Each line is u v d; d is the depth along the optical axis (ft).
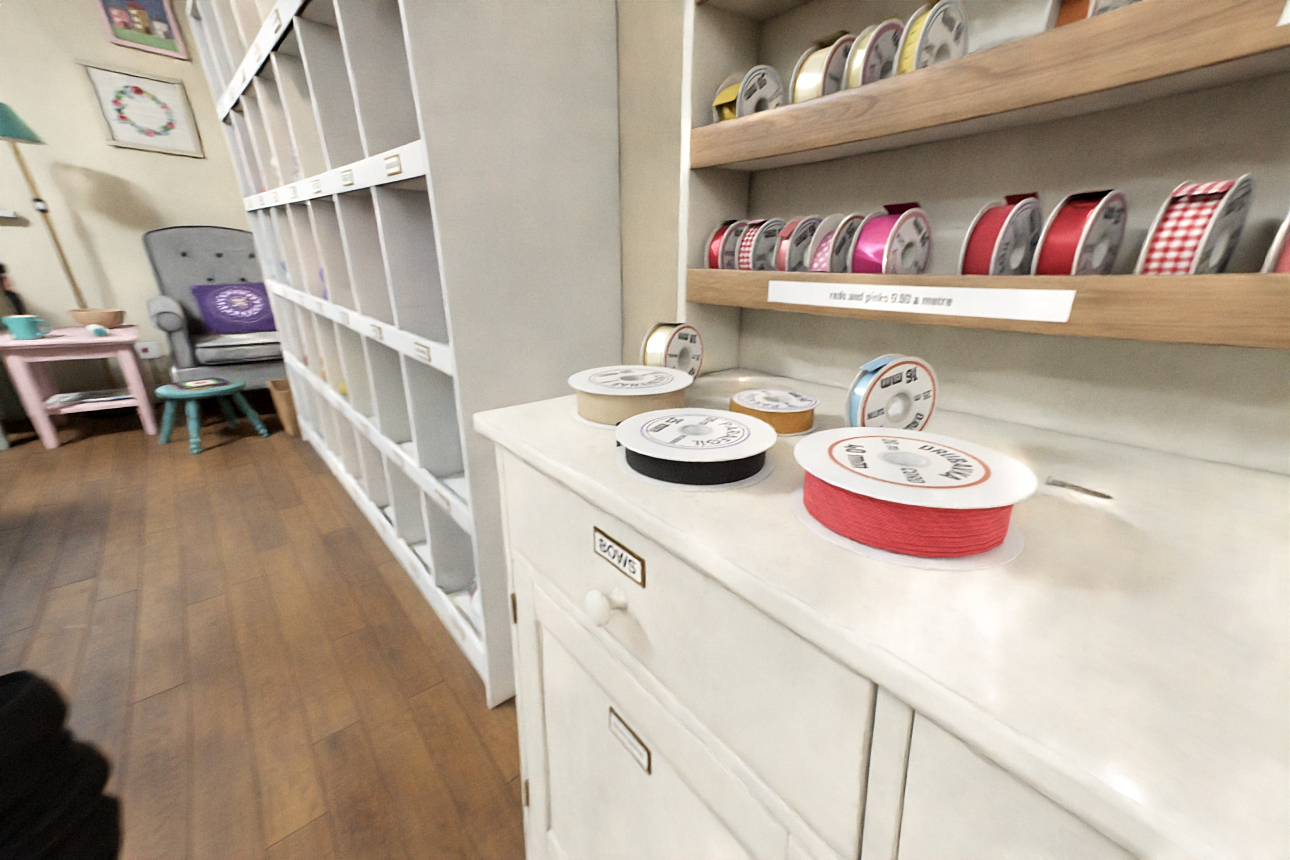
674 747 1.627
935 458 1.340
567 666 2.167
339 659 4.446
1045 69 1.505
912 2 2.077
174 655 4.589
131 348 9.667
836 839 1.196
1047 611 1.041
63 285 10.353
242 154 7.241
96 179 10.291
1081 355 1.883
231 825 3.312
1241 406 1.664
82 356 8.916
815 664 1.134
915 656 0.920
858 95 1.859
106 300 10.665
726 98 2.330
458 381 3.201
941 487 1.184
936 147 2.085
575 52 3.178
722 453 1.512
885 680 0.943
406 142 3.675
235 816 3.356
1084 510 1.419
